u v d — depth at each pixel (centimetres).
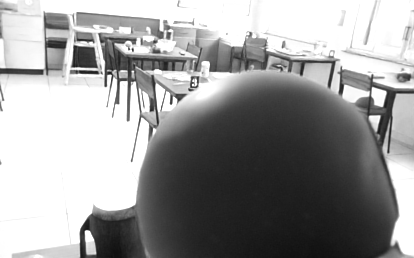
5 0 619.0
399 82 409.9
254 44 692.3
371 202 11.4
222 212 10.8
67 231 239.3
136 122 447.2
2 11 569.8
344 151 11.3
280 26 711.0
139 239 92.9
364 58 526.1
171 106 525.7
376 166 11.9
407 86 391.0
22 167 314.2
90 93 547.4
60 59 673.5
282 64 696.4
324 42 609.4
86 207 266.6
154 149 13.1
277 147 10.9
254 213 10.6
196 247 11.3
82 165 327.5
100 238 90.1
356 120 12.4
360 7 541.7
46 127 404.1
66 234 236.4
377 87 402.7
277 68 670.7
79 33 664.4
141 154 360.8
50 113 447.8
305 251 10.7
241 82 12.9
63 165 324.2
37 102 482.8
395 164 401.0
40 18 591.8
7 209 256.2
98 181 303.3
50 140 372.3
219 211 10.9
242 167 10.9
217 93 12.7
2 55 589.3
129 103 440.3
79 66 650.0
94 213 90.7
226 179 10.9
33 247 222.6
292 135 11.2
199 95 13.3
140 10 695.5
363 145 11.9
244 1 758.6
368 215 11.3
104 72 584.6
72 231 239.8
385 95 480.3
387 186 12.1
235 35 758.0
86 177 307.8
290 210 10.6
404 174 378.1
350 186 11.1
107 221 89.0
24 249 220.4
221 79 13.8
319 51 563.0
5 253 216.0
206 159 11.3
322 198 10.7
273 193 10.6
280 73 13.6
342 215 10.9
